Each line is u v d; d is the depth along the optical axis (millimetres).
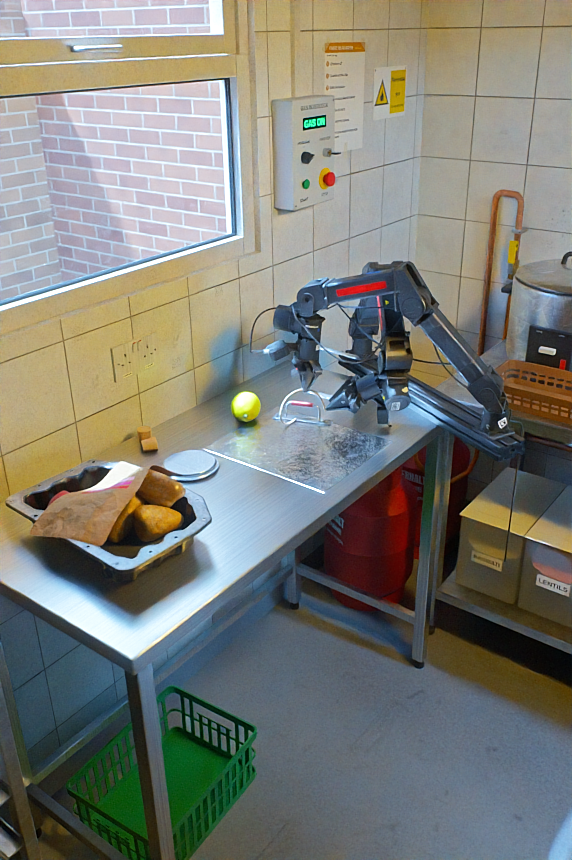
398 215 2798
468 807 2078
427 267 2958
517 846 1978
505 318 2795
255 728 2105
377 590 2712
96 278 1846
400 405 1934
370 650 2608
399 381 1917
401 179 2751
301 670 2531
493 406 1842
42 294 1740
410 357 1892
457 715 2356
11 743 1267
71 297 1783
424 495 2255
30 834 1358
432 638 2654
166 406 2094
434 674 2507
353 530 2619
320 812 2072
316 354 1976
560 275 2252
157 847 1577
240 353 2287
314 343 1957
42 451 1802
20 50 1541
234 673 2524
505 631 2679
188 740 2283
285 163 2157
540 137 2546
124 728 2112
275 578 2646
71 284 1801
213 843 1998
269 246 2265
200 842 1989
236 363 2284
